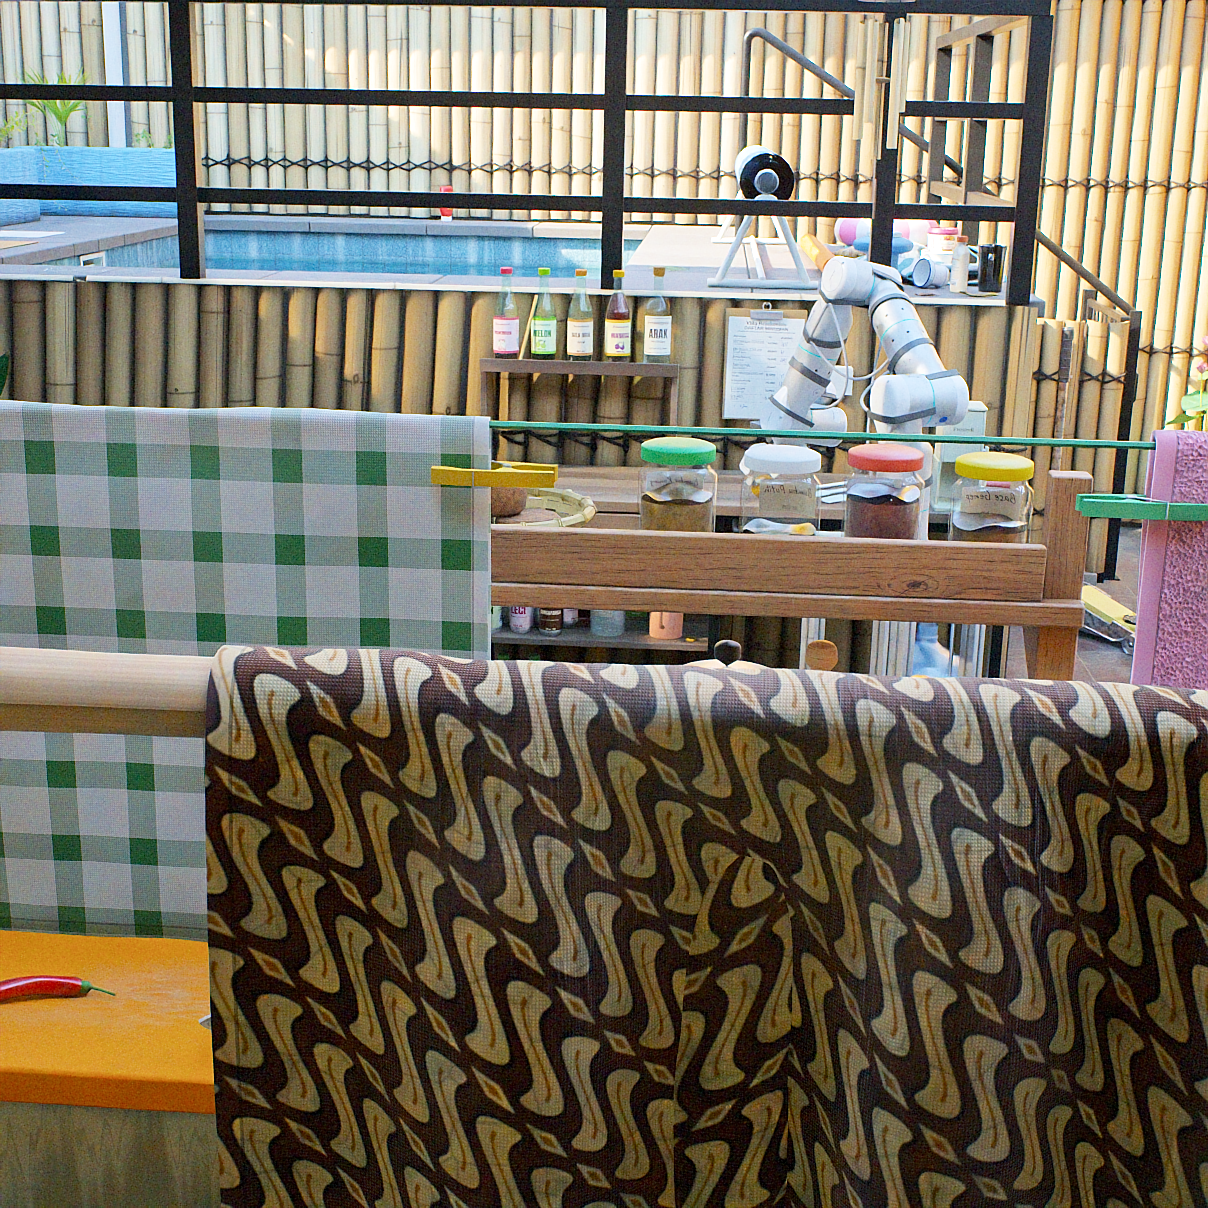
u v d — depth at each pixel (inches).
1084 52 295.17
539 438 193.83
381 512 39.54
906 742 23.89
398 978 25.28
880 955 24.33
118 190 190.33
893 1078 24.41
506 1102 24.91
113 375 195.52
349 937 25.53
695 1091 26.27
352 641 40.55
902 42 168.58
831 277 159.86
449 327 191.44
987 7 178.38
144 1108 49.42
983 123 220.97
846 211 185.53
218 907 25.16
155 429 39.47
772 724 23.97
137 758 41.75
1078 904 24.60
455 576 39.91
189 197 189.61
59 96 187.96
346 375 193.94
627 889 24.82
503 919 24.39
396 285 190.34
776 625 198.59
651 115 303.55
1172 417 311.11
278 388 195.42
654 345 185.49
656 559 53.66
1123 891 24.87
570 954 24.48
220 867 24.97
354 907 25.36
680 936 25.66
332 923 25.53
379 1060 25.86
